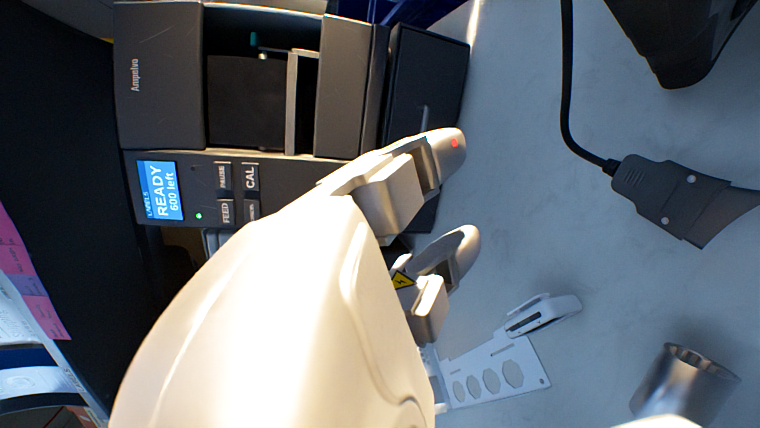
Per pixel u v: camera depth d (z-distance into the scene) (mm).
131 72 208
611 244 151
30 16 317
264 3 367
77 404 466
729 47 85
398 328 51
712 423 87
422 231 392
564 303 163
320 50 253
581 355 166
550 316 158
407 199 78
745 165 81
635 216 134
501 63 248
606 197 154
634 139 131
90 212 525
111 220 613
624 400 126
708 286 91
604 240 156
